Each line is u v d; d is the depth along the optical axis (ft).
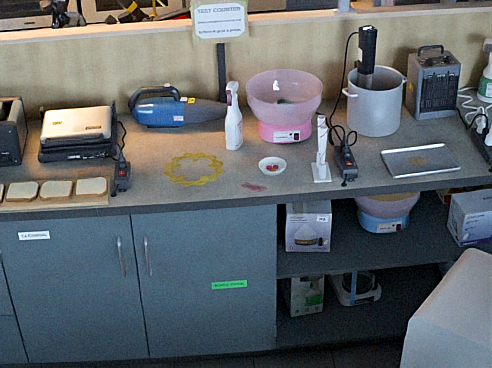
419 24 10.074
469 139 9.360
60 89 10.354
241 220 8.828
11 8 19.967
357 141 9.519
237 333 9.693
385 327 10.053
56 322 9.510
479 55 10.319
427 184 8.664
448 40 10.197
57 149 9.493
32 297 9.300
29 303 9.347
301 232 9.644
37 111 10.499
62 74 10.250
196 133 9.949
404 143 9.398
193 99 10.046
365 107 9.416
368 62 9.564
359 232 10.039
